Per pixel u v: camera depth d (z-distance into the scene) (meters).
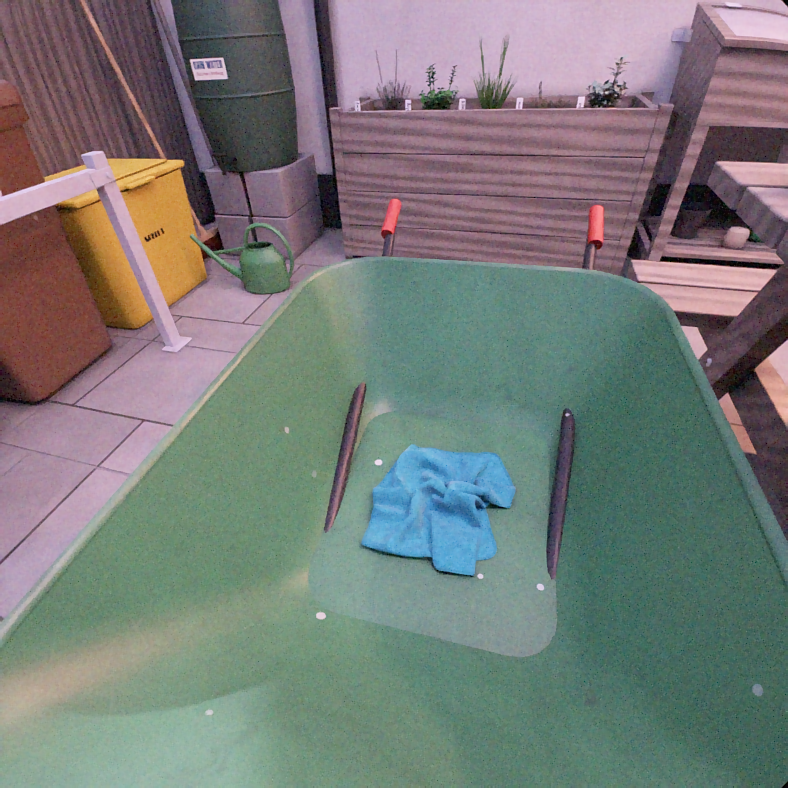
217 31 1.694
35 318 1.357
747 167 0.641
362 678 0.453
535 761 0.372
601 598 0.506
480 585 0.578
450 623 0.543
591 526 0.582
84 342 1.548
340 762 0.345
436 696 0.440
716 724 0.329
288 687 0.424
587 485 0.632
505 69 1.924
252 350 0.614
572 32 1.783
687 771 0.326
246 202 2.169
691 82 1.537
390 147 1.858
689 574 0.410
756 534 0.366
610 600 0.491
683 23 1.668
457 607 0.558
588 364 0.745
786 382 1.356
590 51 1.804
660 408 0.552
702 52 1.463
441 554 0.593
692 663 0.370
